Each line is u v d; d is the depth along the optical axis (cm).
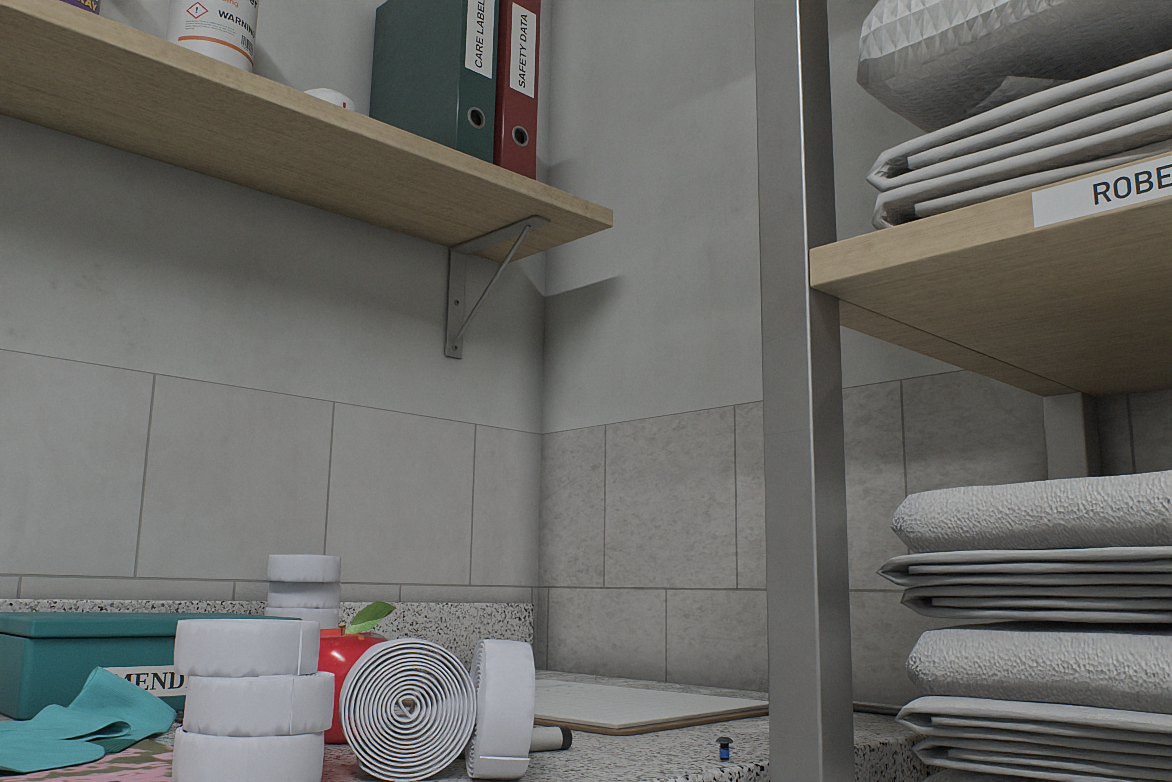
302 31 115.1
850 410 99.1
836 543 52.2
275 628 48.1
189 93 87.1
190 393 100.4
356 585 110.6
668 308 119.1
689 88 122.0
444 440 121.5
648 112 126.7
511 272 132.7
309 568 93.9
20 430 89.1
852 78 104.7
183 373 100.2
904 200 52.5
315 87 115.3
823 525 51.6
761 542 104.5
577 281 131.8
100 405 94.2
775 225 55.7
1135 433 79.6
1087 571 45.6
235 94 87.2
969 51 51.9
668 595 112.6
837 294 54.7
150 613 86.3
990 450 88.1
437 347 122.6
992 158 49.9
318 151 98.5
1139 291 53.2
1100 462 80.6
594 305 128.7
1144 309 56.5
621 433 121.8
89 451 93.0
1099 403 82.0
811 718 49.5
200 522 99.4
